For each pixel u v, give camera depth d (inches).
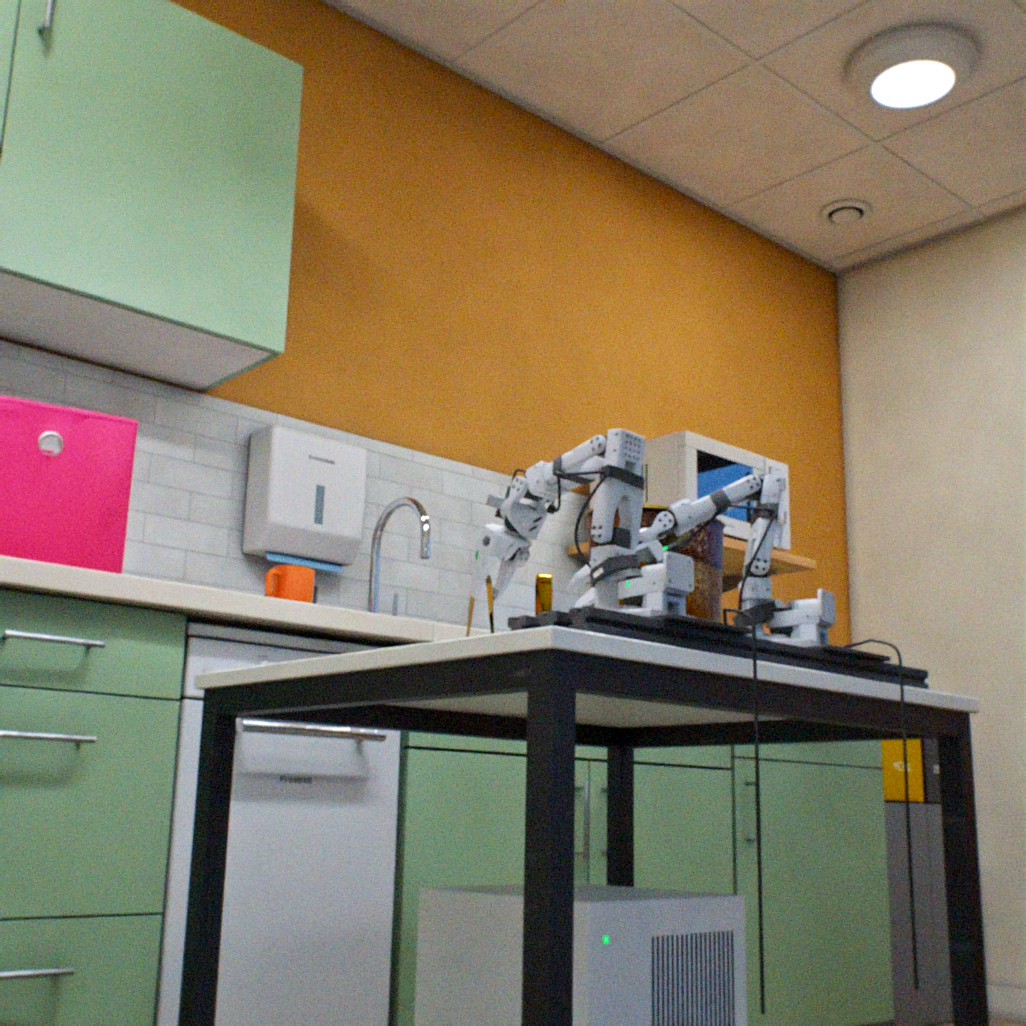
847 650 61.77
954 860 68.18
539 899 46.13
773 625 65.58
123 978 72.44
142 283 91.66
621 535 59.43
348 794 85.32
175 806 76.73
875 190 159.75
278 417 113.09
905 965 139.80
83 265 88.71
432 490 124.15
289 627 84.26
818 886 119.23
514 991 63.11
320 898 82.58
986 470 160.84
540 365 138.03
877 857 126.73
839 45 130.24
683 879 106.42
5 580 69.89
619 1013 60.84
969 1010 66.17
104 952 71.92
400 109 129.69
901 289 175.16
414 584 120.76
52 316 92.81
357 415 119.68
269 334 98.57
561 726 47.60
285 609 81.99
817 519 170.59
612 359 146.52
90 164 90.30
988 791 153.45
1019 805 150.26
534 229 140.82
